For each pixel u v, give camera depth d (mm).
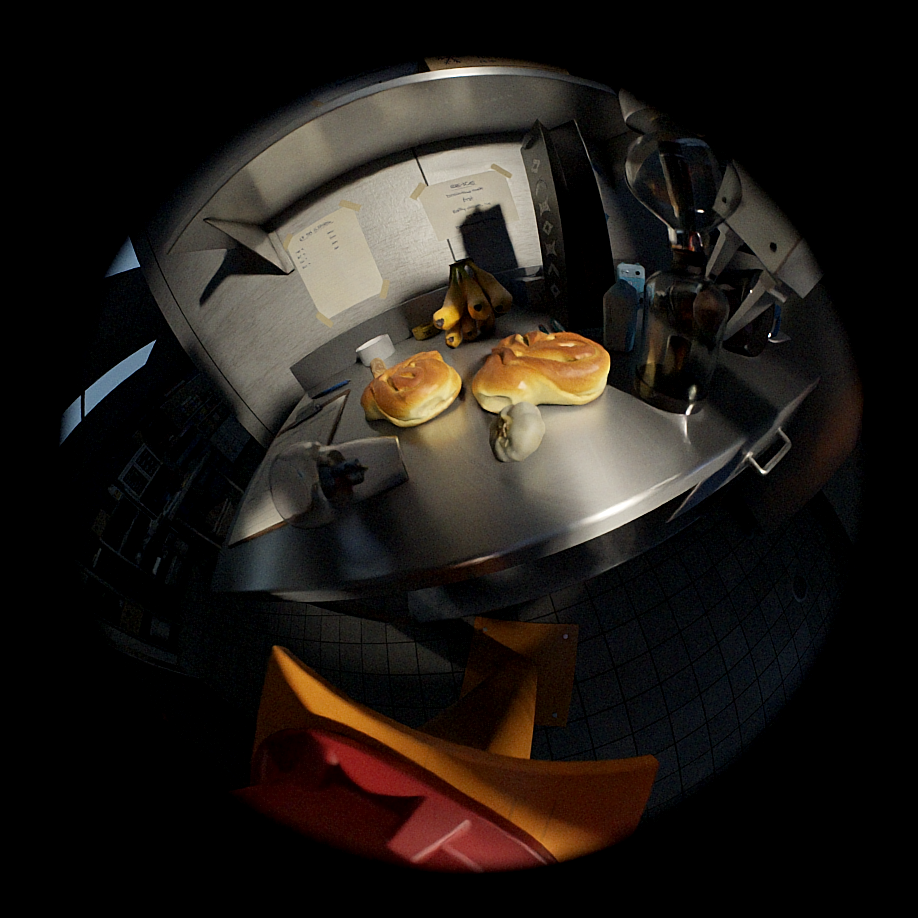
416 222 360
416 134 148
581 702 482
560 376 182
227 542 238
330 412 373
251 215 165
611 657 559
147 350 747
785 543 378
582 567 646
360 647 829
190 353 367
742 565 492
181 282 199
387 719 68
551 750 376
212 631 962
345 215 300
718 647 362
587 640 638
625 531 665
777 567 359
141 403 1264
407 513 178
